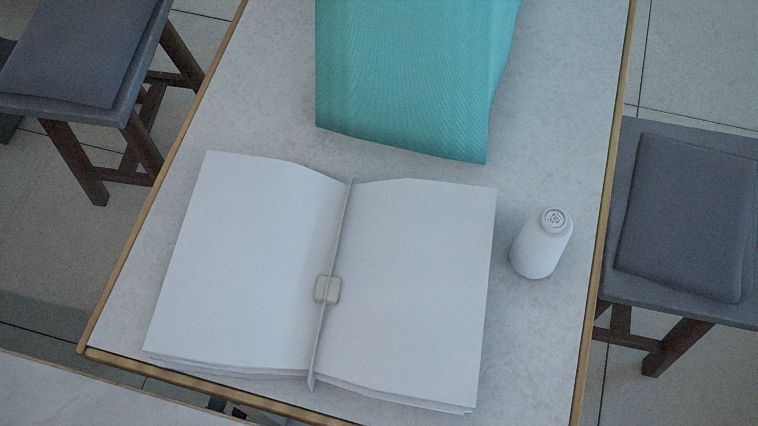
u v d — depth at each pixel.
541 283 0.712
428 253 0.673
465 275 0.662
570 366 0.673
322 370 0.637
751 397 1.377
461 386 0.612
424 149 0.777
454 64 0.619
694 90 1.719
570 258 0.724
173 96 1.744
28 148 1.682
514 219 0.746
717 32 1.801
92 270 1.532
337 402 0.662
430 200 0.699
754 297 1.009
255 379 0.671
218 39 1.826
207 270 0.669
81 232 1.575
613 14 0.874
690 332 1.173
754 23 1.812
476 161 0.775
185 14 1.868
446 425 0.650
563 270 0.718
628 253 1.039
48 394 0.671
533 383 0.666
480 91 0.650
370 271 0.672
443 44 0.596
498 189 0.764
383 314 0.646
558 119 0.804
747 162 1.107
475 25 0.566
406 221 0.690
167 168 0.786
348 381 0.626
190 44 1.820
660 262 1.030
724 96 1.709
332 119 0.777
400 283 0.660
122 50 1.206
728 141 1.131
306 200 0.709
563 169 0.773
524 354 0.679
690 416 1.363
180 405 0.664
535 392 0.662
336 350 0.642
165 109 1.726
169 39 1.393
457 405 0.617
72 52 1.199
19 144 1.688
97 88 1.168
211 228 0.689
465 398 0.607
